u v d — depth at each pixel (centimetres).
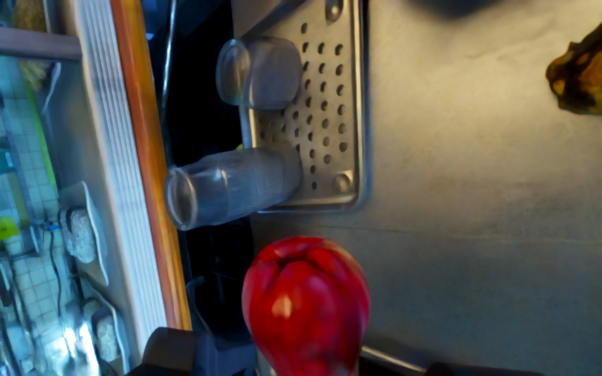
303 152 32.8
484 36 20.0
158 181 30.3
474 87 21.0
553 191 19.1
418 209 25.6
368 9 25.1
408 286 27.8
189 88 85.3
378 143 26.9
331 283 10.7
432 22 21.9
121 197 30.3
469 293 24.1
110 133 28.8
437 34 21.9
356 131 27.6
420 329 27.9
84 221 35.3
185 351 8.5
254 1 34.0
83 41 26.4
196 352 8.5
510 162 20.4
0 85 172.0
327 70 28.5
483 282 23.2
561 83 17.0
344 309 10.4
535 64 18.5
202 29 66.5
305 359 11.0
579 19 16.8
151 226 32.8
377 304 30.7
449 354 26.4
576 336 19.9
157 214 30.9
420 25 22.5
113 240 33.3
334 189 30.8
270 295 11.4
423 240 25.9
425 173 24.6
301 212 33.2
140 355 35.4
